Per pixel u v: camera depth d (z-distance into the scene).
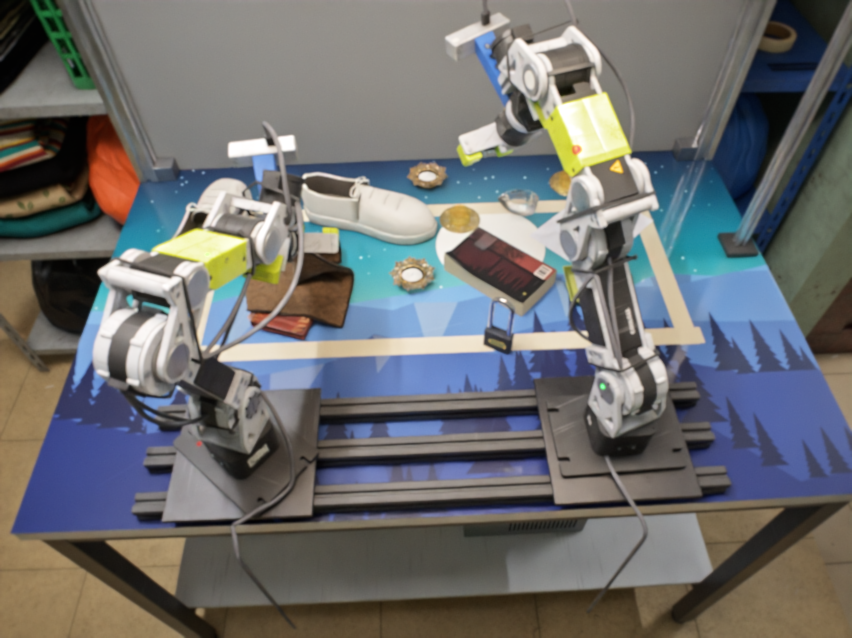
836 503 0.938
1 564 1.669
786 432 0.945
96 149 1.517
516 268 1.115
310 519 0.874
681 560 1.427
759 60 1.366
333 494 0.870
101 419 0.978
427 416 0.961
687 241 1.204
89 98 1.311
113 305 0.608
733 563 1.234
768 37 1.429
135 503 0.865
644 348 0.800
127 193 1.555
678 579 1.401
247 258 0.719
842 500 0.901
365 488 0.869
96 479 0.915
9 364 2.084
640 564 1.424
